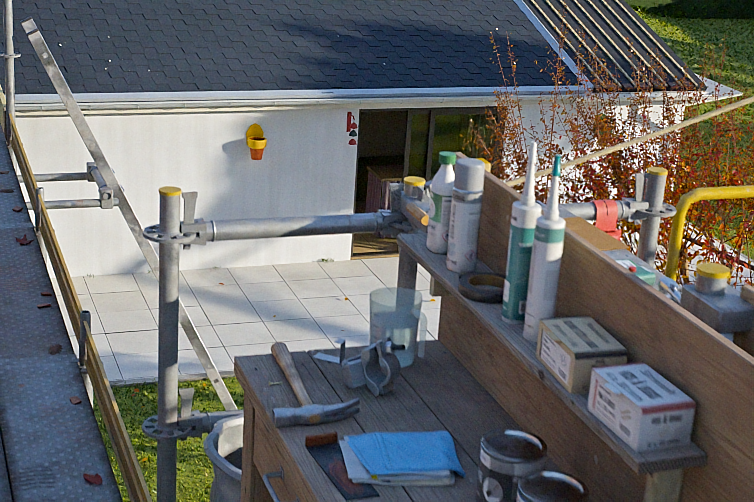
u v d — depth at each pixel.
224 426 3.146
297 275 16.823
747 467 1.832
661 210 3.476
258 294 16.132
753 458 1.818
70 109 7.270
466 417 2.540
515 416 2.532
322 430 2.453
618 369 2.011
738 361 1.838
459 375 2.718
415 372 2.718
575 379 2.075
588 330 2.149
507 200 2.512
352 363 2.595
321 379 2.659
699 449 1.932
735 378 1.847
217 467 3.035
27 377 4.514
